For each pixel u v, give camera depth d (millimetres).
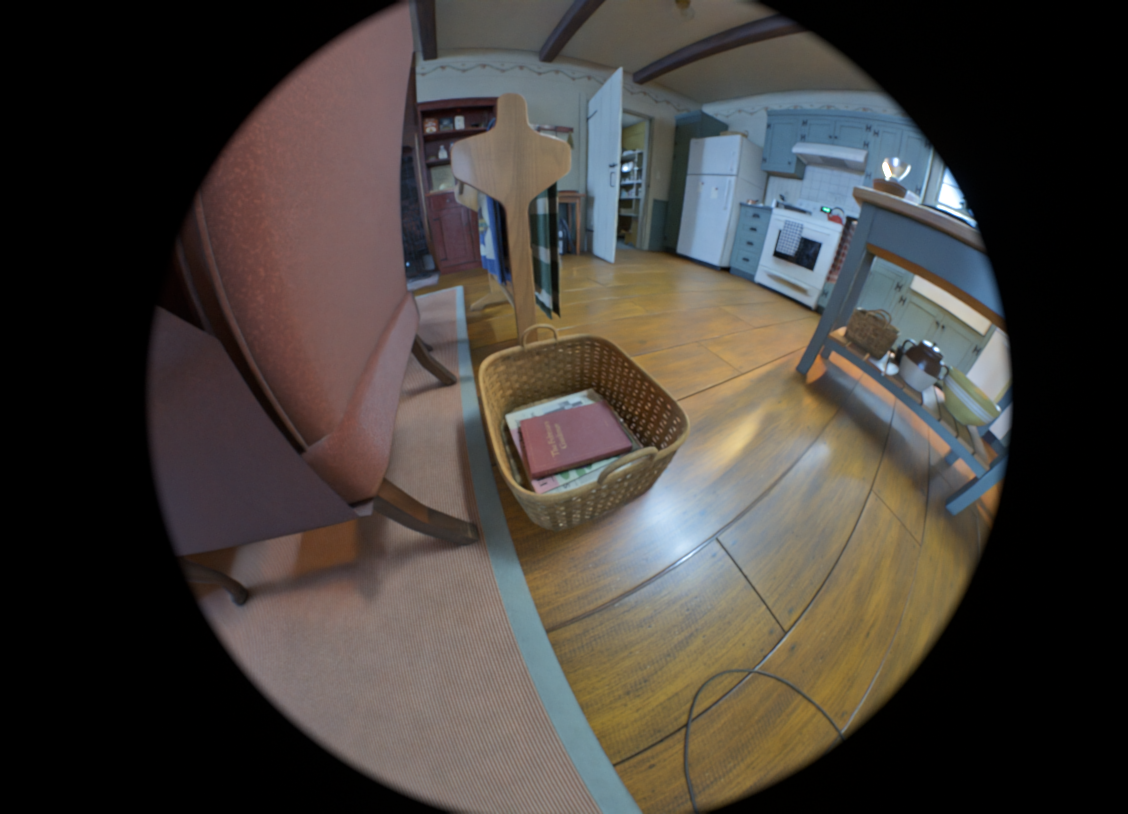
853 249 526
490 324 1205
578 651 291
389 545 396
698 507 495
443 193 1742
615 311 1331
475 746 145
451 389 797
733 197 1969
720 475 555
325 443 176
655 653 281
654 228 3257
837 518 413
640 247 3428
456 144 362
